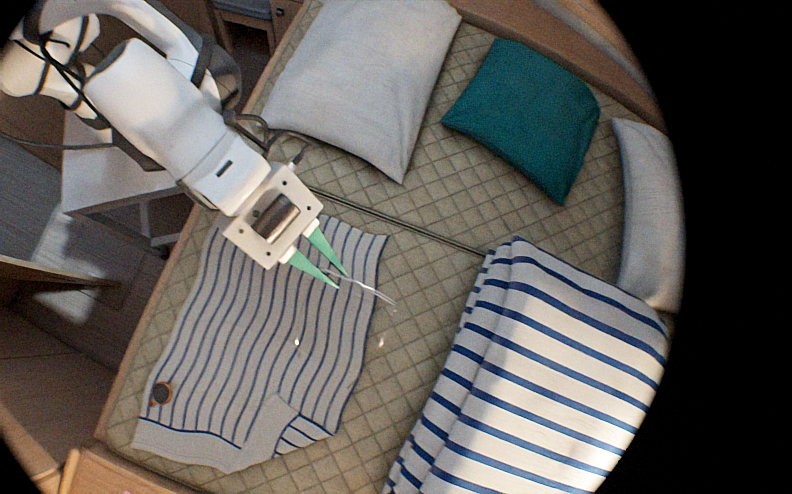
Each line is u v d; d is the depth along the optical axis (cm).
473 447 50.6
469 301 70.2
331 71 72.8
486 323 59.3
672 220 64.4
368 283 74.0
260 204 37.3
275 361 70.1
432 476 50.4
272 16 126.4
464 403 55.0
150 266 148.0
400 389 69.6
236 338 71.1
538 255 59.0
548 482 48.7
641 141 73.3
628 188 75.1
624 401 49.8
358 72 71.6
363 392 69.4
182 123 29.6
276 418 67.2
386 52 71.9
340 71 72.2
